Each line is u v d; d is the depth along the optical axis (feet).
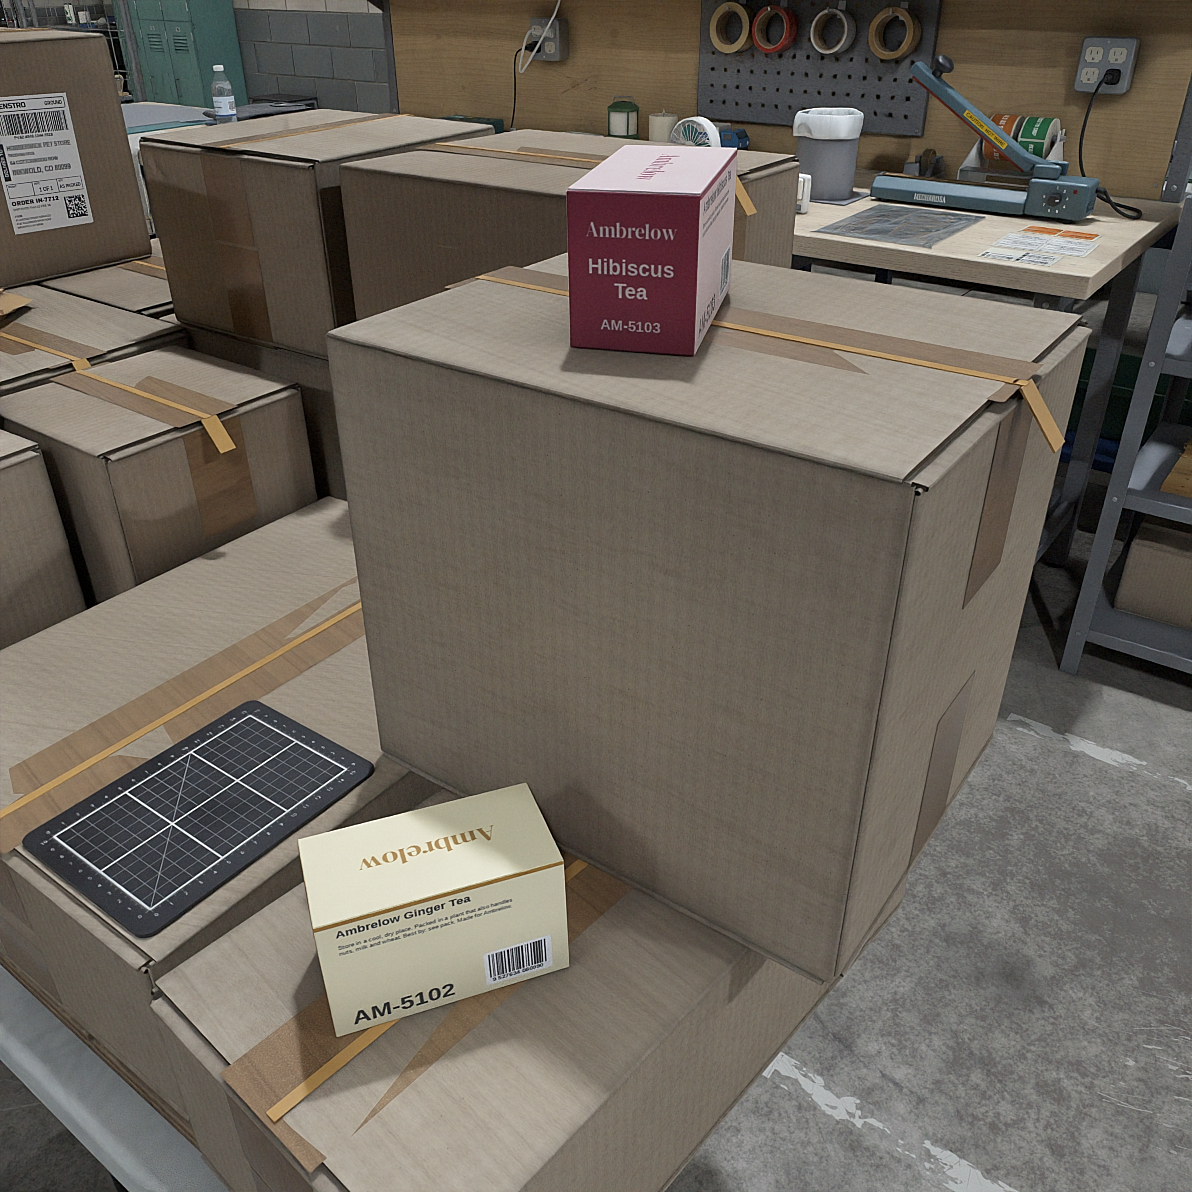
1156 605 7.532
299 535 3.304
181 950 1.966
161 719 2.513
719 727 1.737
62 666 2.710
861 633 1.496
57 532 3.079
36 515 3.010
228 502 3.276
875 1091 4.918
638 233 1.671
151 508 3.066
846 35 8.089
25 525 2.991
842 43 8.126
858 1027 5.210
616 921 1.984
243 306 3.632
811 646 1.557
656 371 1.698
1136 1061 5.038
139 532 3.058
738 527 1.544
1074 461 8.537
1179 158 7.353
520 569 1.862
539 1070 1.722
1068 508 8.593
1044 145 7.447
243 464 3.278
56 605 3.142
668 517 1.614
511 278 2.185
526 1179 1.572
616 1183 1.851
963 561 1.667
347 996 1.734
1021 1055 5.071
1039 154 7.505
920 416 1.526
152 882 2.062
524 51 10.141
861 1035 5.171
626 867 2.040
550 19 9.653
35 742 2.449
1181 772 6.787
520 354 1.773
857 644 1.508
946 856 6.181
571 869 2.092
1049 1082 4.949
